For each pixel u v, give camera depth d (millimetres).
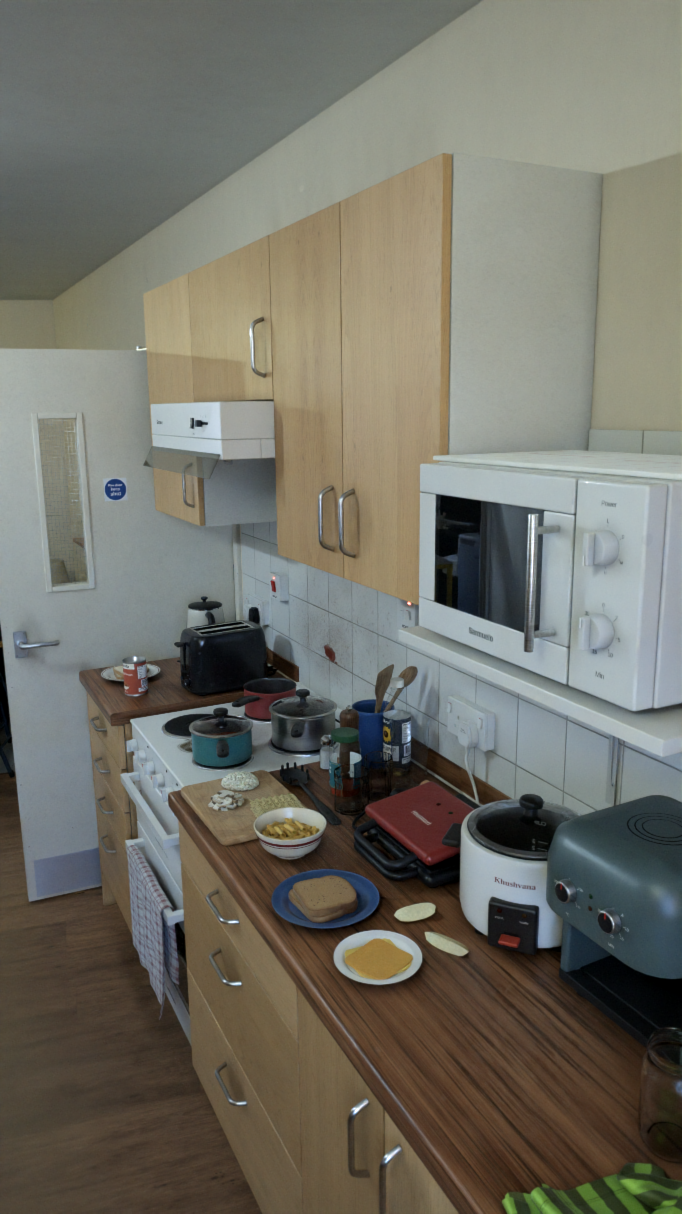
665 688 995
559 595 1071
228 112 2310
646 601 956
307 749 2328
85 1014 2657
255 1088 1763
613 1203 981
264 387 2046
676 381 1373
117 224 3685
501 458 1274
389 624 2278
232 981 1769
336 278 1669
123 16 1736
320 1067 1422
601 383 1518
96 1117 2266
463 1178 1021
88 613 3137
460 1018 1290
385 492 1591
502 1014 1297
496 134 1694
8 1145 2181
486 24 1684
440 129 1855
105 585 3142
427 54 1867
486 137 1722
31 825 3203
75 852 3290
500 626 1186
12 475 2943
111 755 2777
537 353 1469
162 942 2277
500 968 1404
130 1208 2005
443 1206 1091
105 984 2795
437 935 1457
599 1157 1047
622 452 1483
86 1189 2055
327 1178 1450
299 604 2794
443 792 1817
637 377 1444
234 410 1975
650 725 981
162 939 2274
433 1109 1122
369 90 2092
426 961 1424
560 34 1513
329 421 1762
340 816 1935
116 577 3152
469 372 1416
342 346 1678
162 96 2185
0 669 4994
